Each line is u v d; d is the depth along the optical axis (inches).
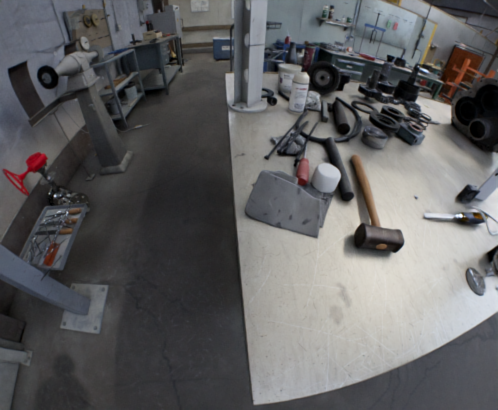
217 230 54.47
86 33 62.01
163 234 53.05
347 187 18.21
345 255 14.97
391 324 11.32
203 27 204.12
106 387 28.47
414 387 28.05
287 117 29.62
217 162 73.02
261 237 15.98
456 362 29.39
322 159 22.86
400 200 19.04
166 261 48.06
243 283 13.56
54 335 33.04
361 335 11.06
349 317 11.90
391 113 29.65
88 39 64.44
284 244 15.60
